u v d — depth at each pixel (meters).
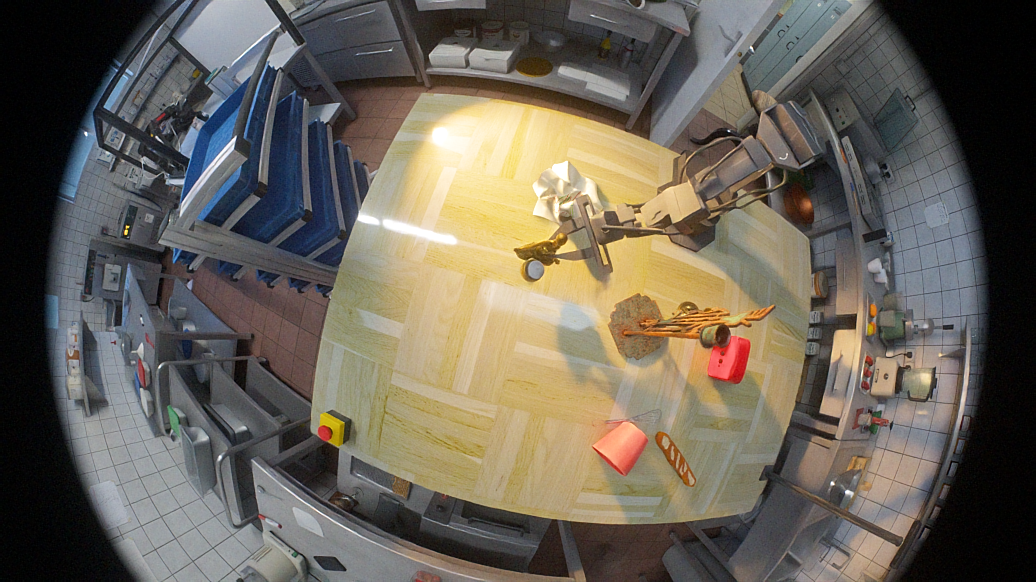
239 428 0.767
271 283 0.721
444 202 0.613
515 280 0.598
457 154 0.625
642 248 0.605
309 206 0.569
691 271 0.601
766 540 0.540
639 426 0.571
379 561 0.473
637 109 1.246
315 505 0.502
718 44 0.563
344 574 0.460
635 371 0.582
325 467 1.297
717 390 0.576
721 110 1.532
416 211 0.611
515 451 0.566
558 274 0.599
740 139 0.253
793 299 0.597
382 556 0.476
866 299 0.490
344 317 0.590
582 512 0.551
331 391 0.574
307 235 0.740
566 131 0.632
